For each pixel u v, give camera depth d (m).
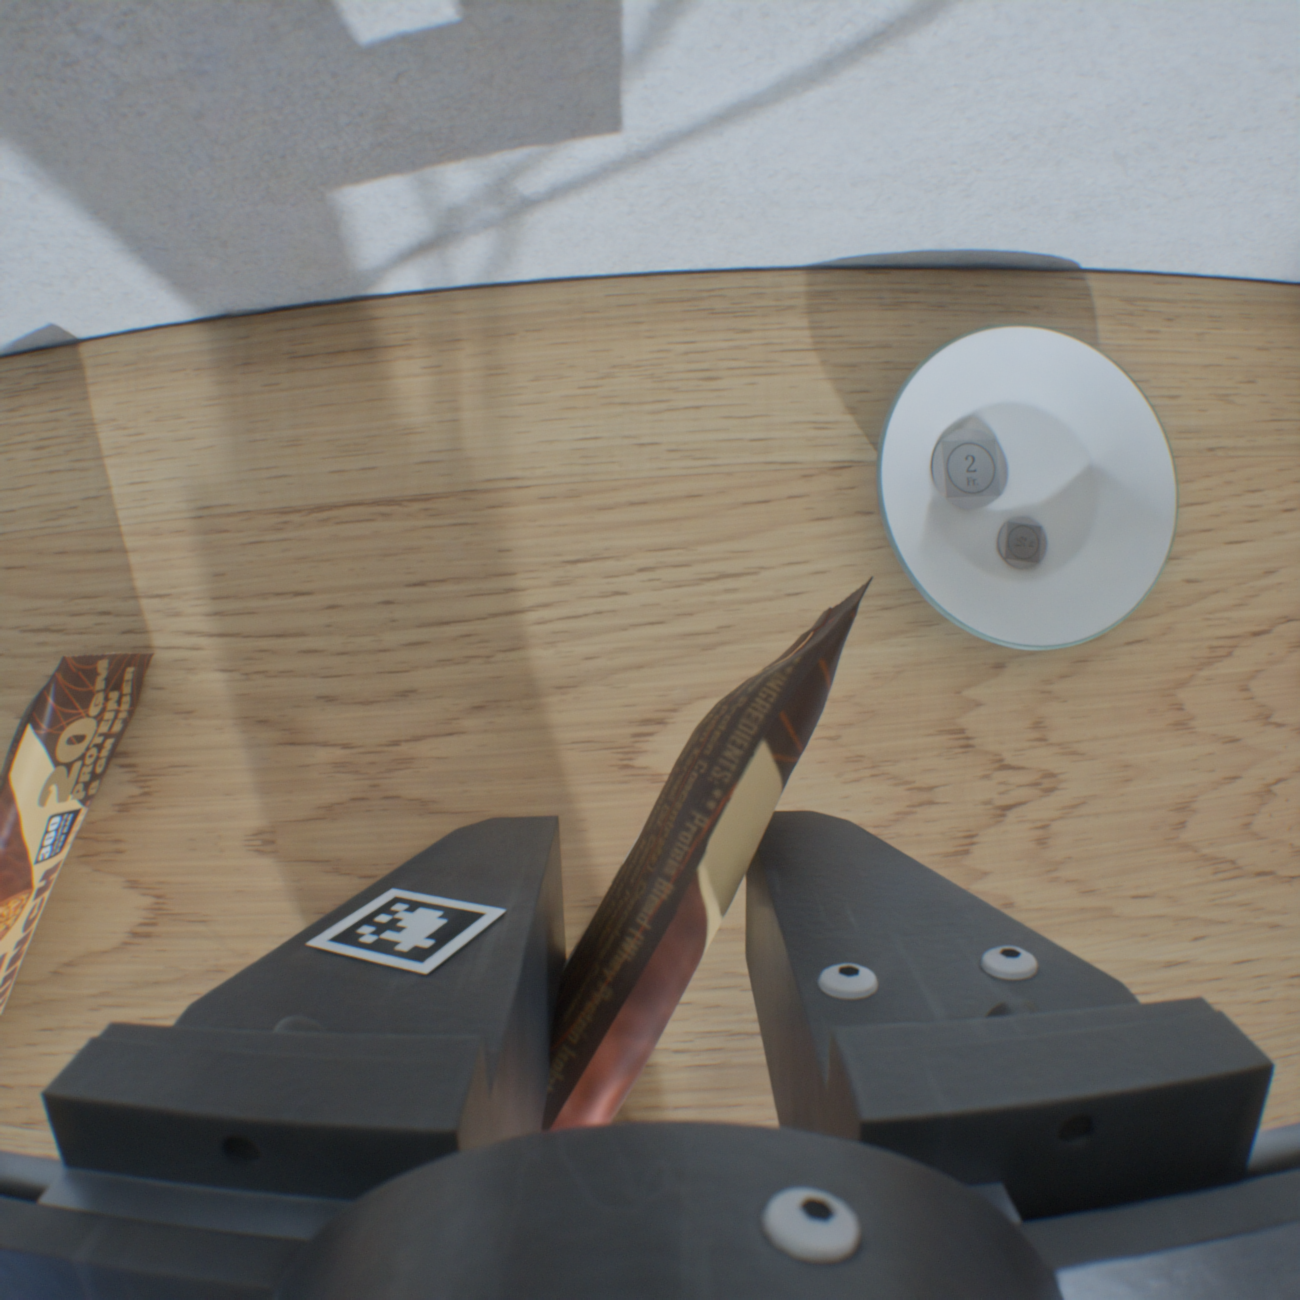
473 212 0.264
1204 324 0.332
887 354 0.327
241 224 0.250
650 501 0.324
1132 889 0.332
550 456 0.323
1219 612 0.333
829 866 0.126
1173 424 0.331
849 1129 0.068
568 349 0.322
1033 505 0.321
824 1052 0.083
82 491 0.316
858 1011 0.090
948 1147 0.064
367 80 0.188
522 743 0.323
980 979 0.095
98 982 0.317
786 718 0.124
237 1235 0.058
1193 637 0.332
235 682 0.319
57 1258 0.053
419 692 0.322
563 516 0.323
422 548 0.321
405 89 0.194
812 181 0.259
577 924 0.324
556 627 0.323
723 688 0.326
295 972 0.098
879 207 0.278
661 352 0.324
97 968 0.317
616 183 0.254
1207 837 0.333
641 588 0.324
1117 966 0.332
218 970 0.319
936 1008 0.090
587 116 0.215
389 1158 0.064
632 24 0.178
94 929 0.317
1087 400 0.315
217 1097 0.065
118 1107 0.063
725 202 0.271
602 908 0.138
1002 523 0.321
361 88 0.190
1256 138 0.221
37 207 0.214
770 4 0.172
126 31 0.153
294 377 0.319
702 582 0.325
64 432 0.315
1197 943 0.334
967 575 0.317
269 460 0.319
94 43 0.154
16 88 0.161
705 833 0.123
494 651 0.322
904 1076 0.069
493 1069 0.081
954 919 0.109
